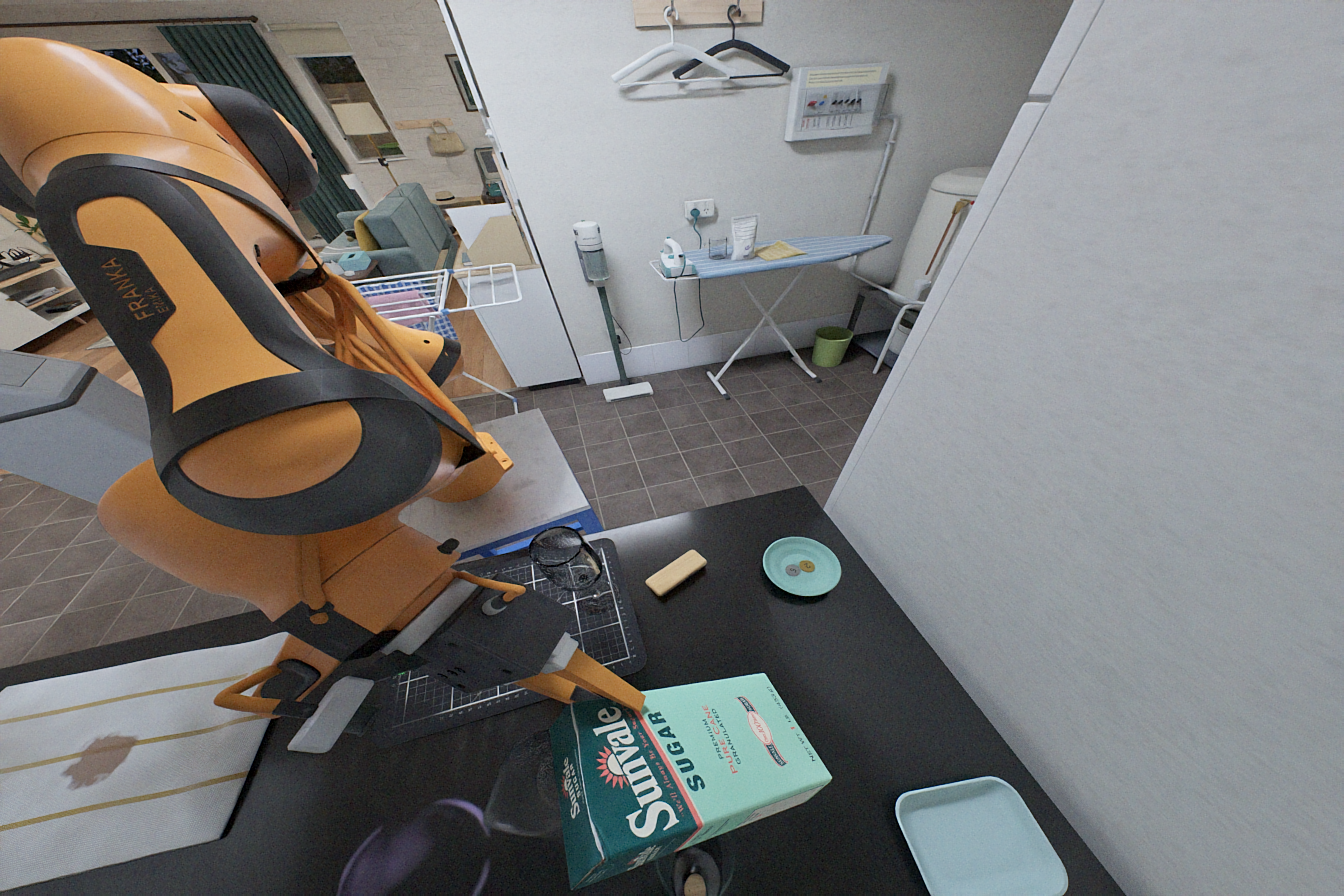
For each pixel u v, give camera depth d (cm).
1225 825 27.8
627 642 51.9
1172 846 31.7
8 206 30.8
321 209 464.9
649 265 191.5
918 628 55.5
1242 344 20.2
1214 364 21.4
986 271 31.2
